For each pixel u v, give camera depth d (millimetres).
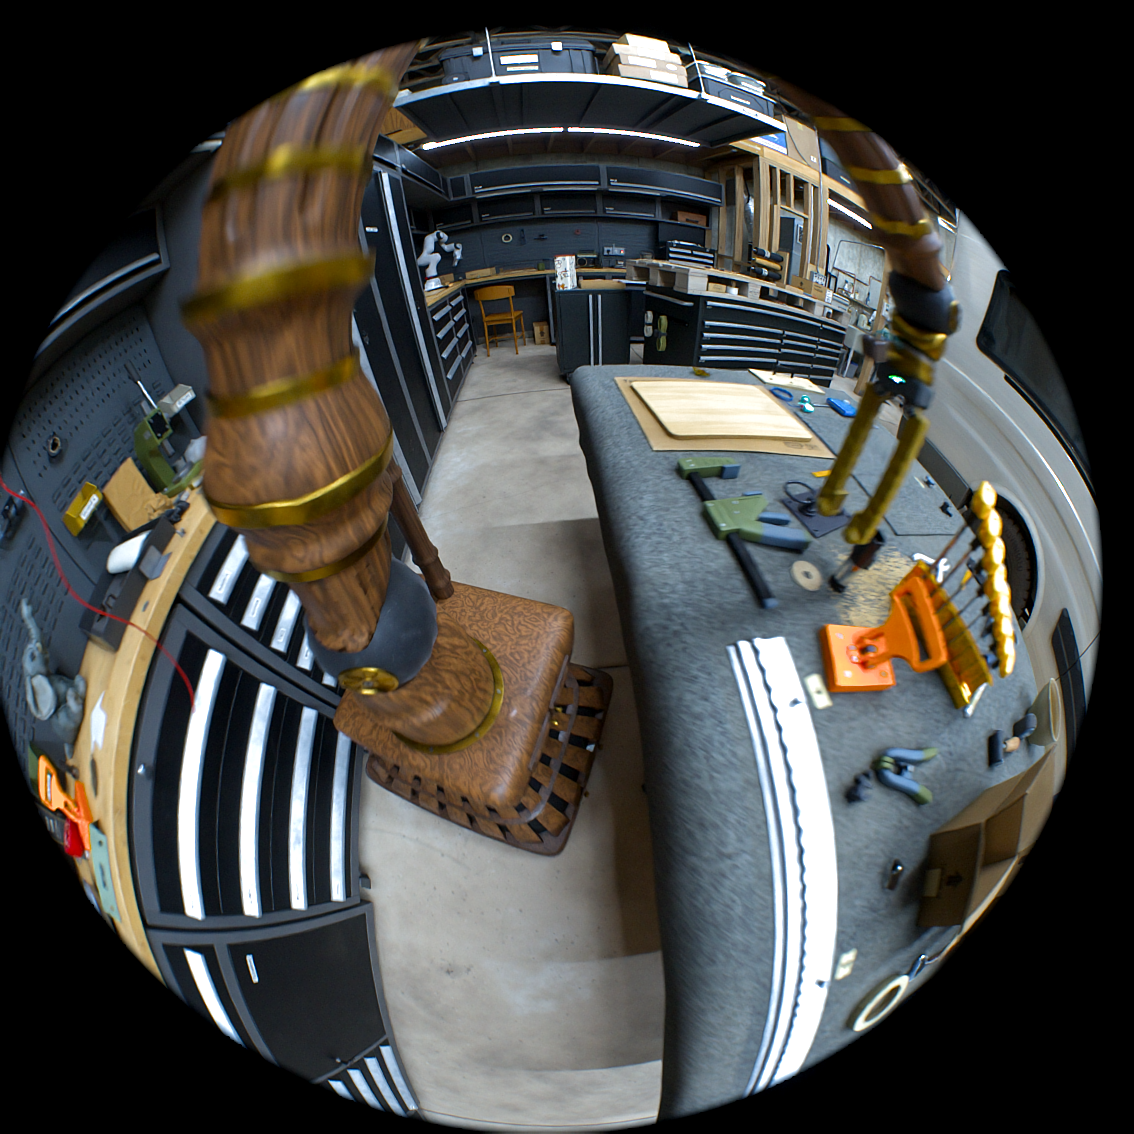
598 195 2028
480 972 570
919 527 467
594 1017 423
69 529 217
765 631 393
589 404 797
